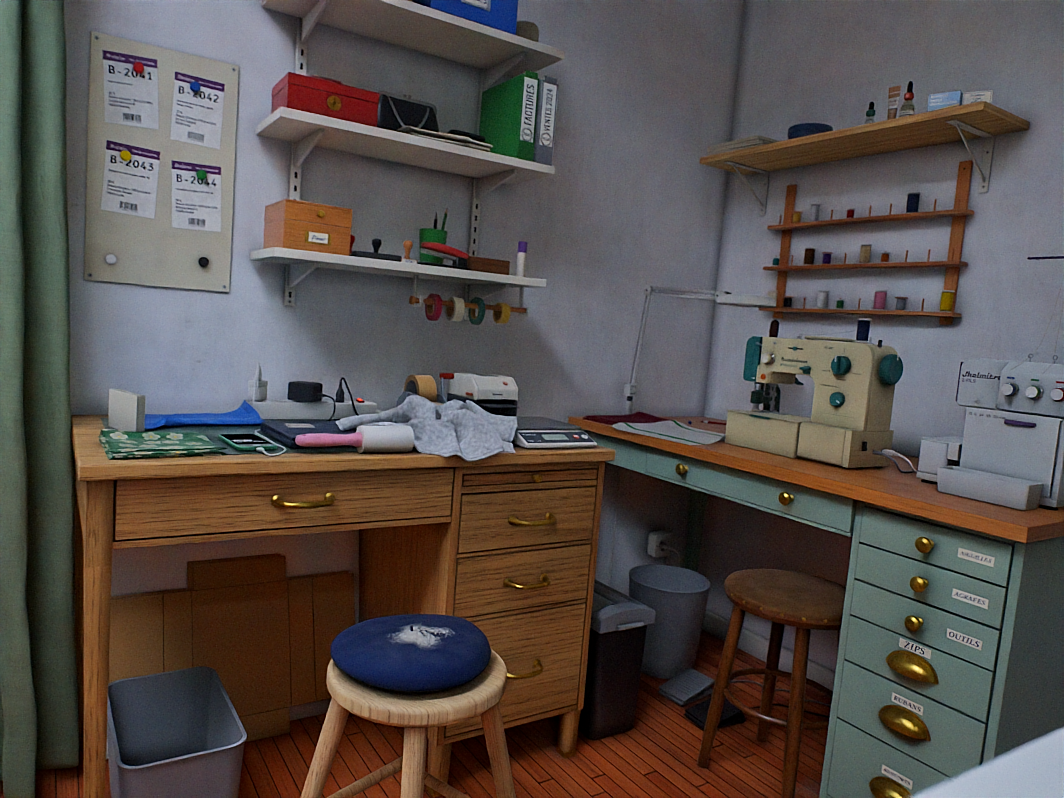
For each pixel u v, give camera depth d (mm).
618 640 1851
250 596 1788
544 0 2122
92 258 1605
